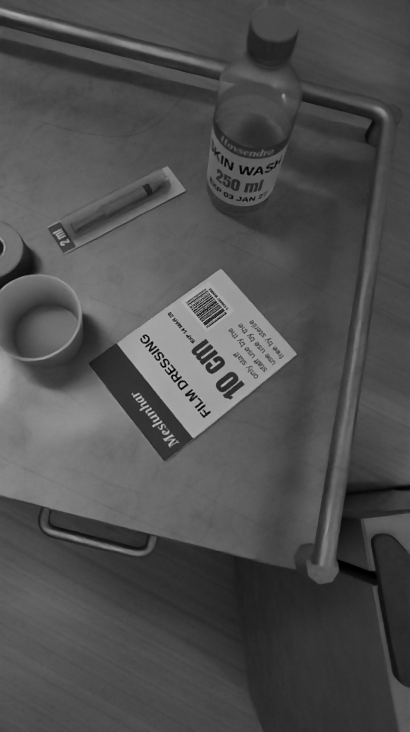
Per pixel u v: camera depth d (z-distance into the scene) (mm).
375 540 338
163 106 428
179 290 377
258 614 842
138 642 1074
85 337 361
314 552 299
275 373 363
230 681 1064
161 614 1094
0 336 328
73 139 411
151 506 330
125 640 1073
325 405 359
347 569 408
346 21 1664
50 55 435
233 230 396
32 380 349
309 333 375
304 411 356
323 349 372
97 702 1035
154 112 425
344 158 425
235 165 338
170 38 1586
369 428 1253
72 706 1030
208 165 373
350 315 381
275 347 366
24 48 435
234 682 1064
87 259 379
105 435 341
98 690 1042
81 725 1021
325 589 448
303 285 386
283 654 656
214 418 347
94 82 430
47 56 435
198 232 393
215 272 381
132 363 355
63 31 400
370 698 357
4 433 337
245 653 1056
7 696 1027
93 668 1053
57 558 1112
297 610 561
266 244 394
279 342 368
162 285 377
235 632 1093
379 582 333
